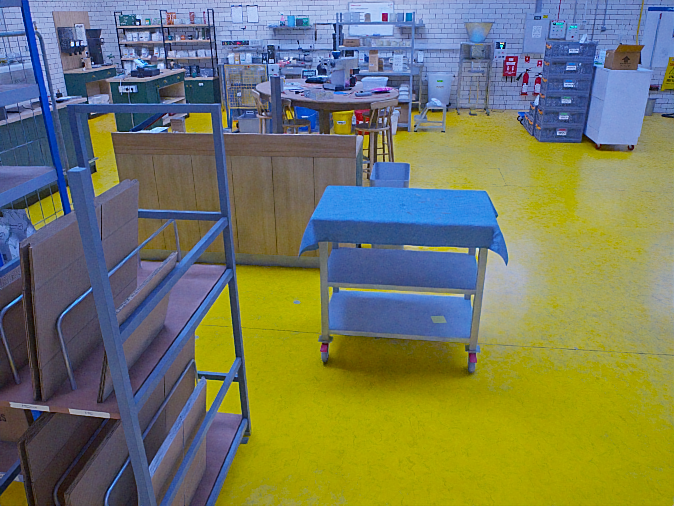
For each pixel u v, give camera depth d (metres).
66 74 10.043
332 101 5.271
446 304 3.214
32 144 5.590
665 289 3.759
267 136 3.776
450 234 2.604
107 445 1.633
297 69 10.330
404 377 2.904
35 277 1.267
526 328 3.329
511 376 2.895
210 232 1.931
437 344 3.186
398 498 2.176
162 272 1.562
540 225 4.914
